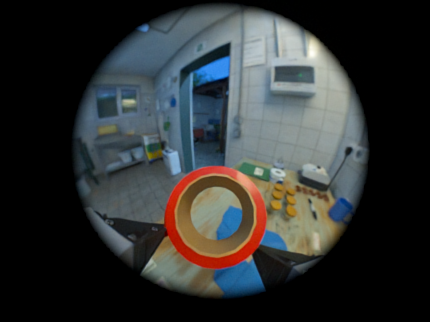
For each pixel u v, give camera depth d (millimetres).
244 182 95
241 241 61
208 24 590
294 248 157
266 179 487
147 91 1896
